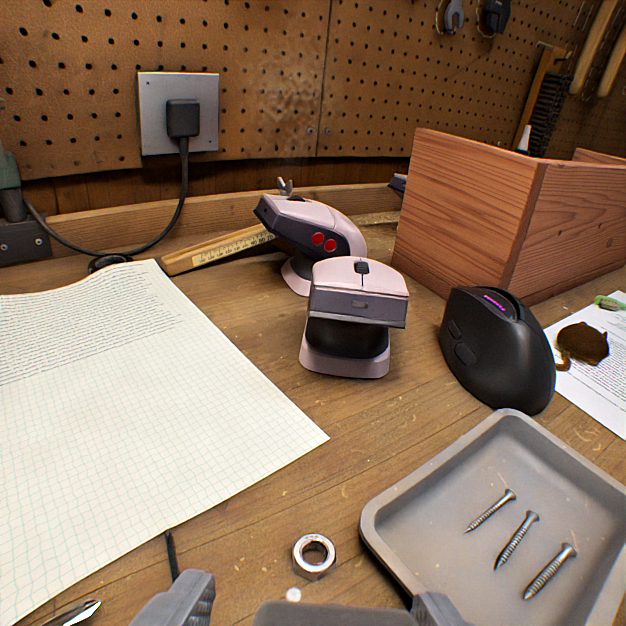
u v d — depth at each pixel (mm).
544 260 363
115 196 457
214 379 265
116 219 418
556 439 212
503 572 162
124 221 424
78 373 253
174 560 155
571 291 446
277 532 177
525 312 261
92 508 173
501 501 189
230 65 425
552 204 318
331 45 473
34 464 188
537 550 172
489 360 265
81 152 390
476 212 336
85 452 200
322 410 252
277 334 319
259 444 222
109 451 204
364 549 173
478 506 194
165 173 477
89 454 200
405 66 545
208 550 165
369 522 164
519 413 230
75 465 192
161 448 211
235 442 221
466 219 348
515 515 189
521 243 319
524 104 728
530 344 249
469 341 285
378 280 227
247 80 445
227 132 469
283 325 330
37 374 247
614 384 293
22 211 360
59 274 370
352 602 151
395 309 220
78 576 146
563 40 693
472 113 666
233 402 249
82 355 270
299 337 318
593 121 906
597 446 235
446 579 159
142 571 153
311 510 190
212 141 426
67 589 143
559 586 158
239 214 499
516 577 161
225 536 173
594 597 141
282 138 511
